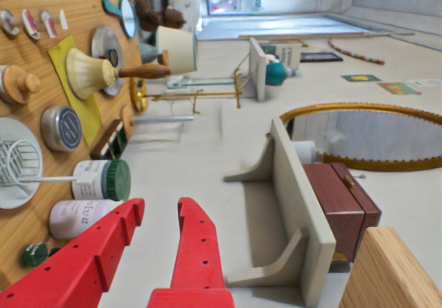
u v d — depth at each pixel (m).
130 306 0.366
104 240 0.090
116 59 0.638
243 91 1.103
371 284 0.201
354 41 1.995
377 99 0.993
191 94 0.796
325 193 0.379
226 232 0.474
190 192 0.569
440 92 1.036
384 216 0.496
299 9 3.721
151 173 0.631
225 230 0.478
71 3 0.462
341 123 0.807
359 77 1.226
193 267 0.080
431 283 0.167
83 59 0.448
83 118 0.484
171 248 0.447
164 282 0.395
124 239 0.106
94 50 0.534
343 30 2.622
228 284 0.380
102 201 0.400
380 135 0.738
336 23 3.146
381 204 0.523
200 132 0.802
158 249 0.446
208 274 0.077
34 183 0.344
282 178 0.479
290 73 1.040
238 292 0.380
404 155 0.650
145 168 0.649
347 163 0.620
